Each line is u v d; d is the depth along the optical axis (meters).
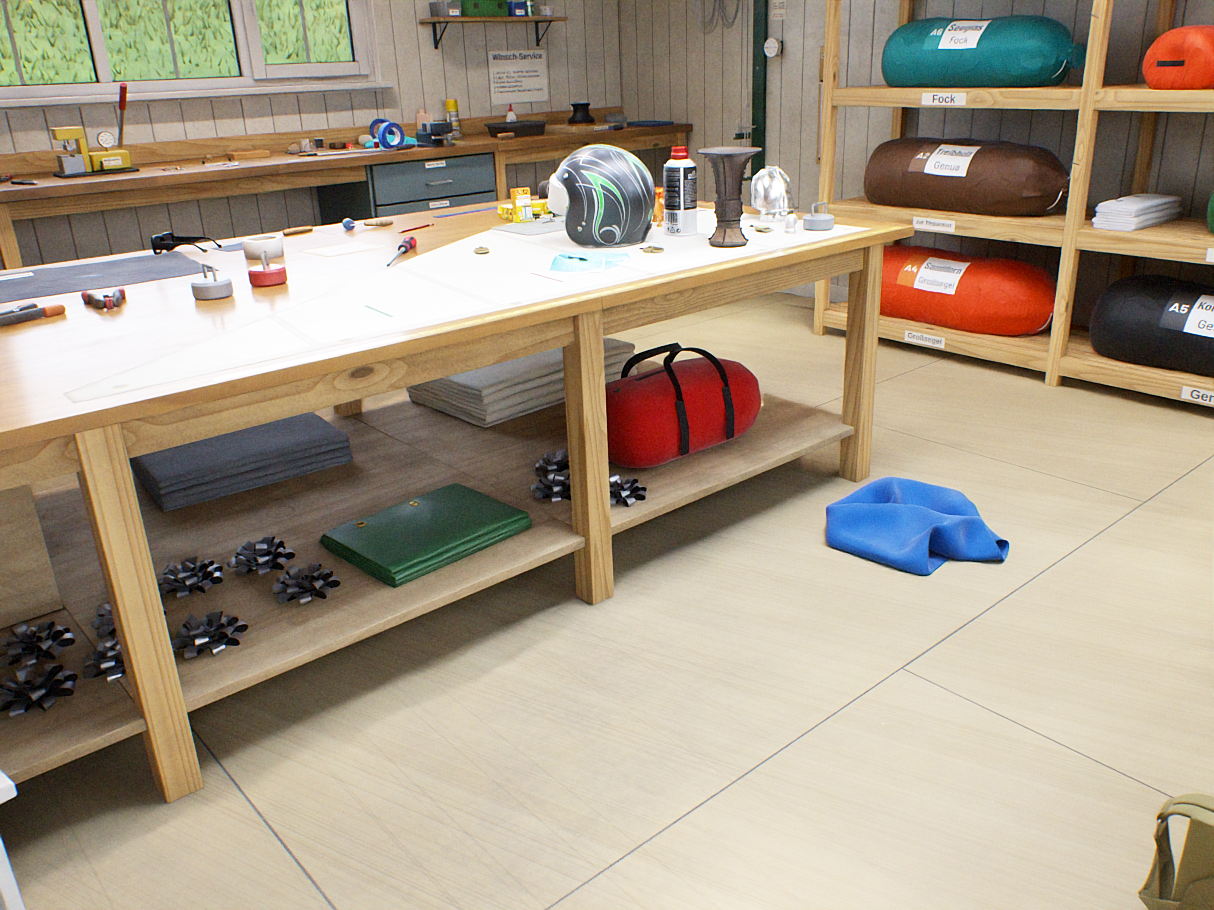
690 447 2.882
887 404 3.893
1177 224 3.851
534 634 2.426
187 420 1.762
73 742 1.791
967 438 3.533
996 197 4.077
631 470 2.878
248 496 2.792
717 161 2.624
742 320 5.169
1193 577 2.577
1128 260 4.203
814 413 3.276
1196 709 2.073
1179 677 2.178
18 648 2.014
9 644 2.028
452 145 4.972
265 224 5.034
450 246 2.861
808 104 5.265
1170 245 3.559
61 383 1.725
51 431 1.548
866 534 2.781
